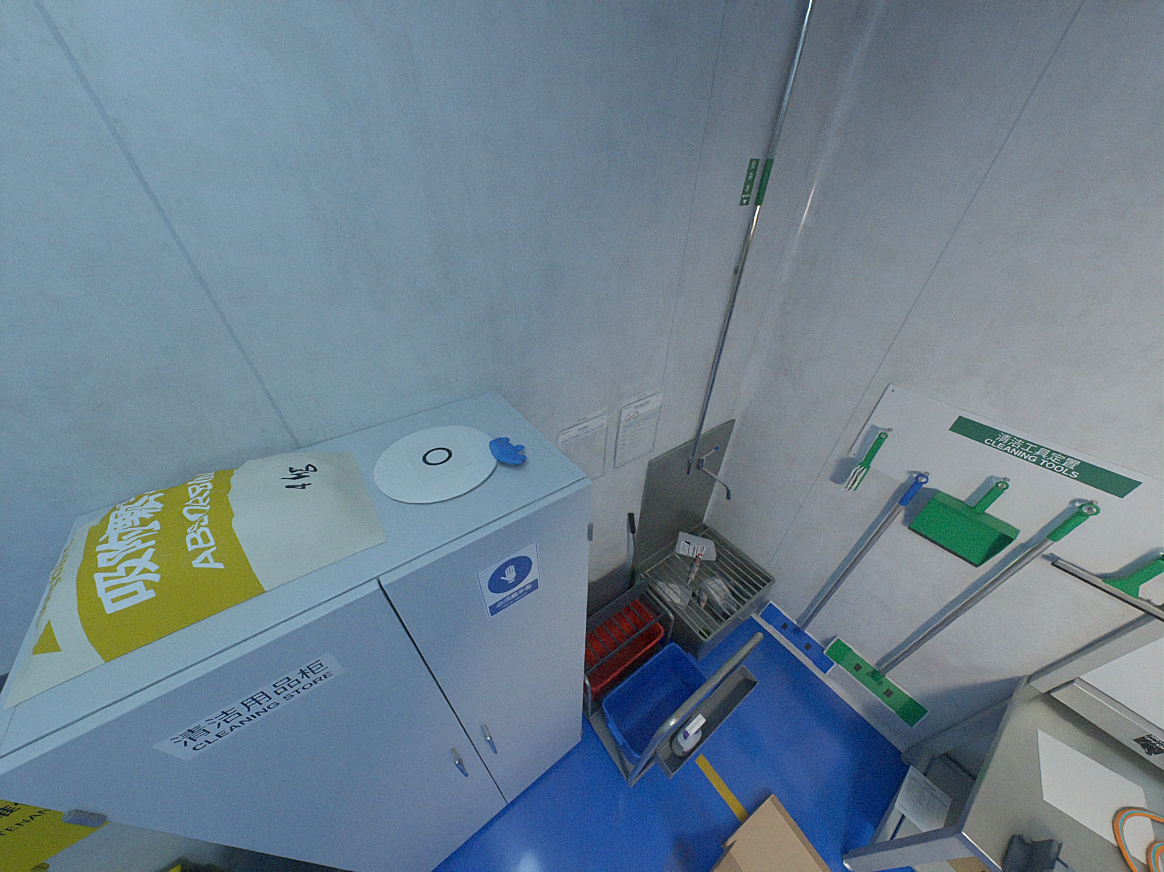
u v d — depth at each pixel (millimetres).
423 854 1327
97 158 488
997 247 1061
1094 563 1119
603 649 2089
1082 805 1084
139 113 488
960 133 1041
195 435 696
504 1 636
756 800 1717
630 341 1236
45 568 669
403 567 585
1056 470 1114
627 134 875
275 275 646
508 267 874
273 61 529
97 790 462
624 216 982
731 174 1119
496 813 1617
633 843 1605
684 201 1070
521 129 746
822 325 1495
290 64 539
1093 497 1074
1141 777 1136
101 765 448
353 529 605
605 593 2204
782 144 1177
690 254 1191
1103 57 840
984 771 1150
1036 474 1151
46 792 426
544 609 902
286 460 659
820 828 1648
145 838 1127
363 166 639
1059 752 1180
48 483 616
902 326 1293
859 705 2006
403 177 678
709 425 1871
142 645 485
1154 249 872
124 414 626
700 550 2172
